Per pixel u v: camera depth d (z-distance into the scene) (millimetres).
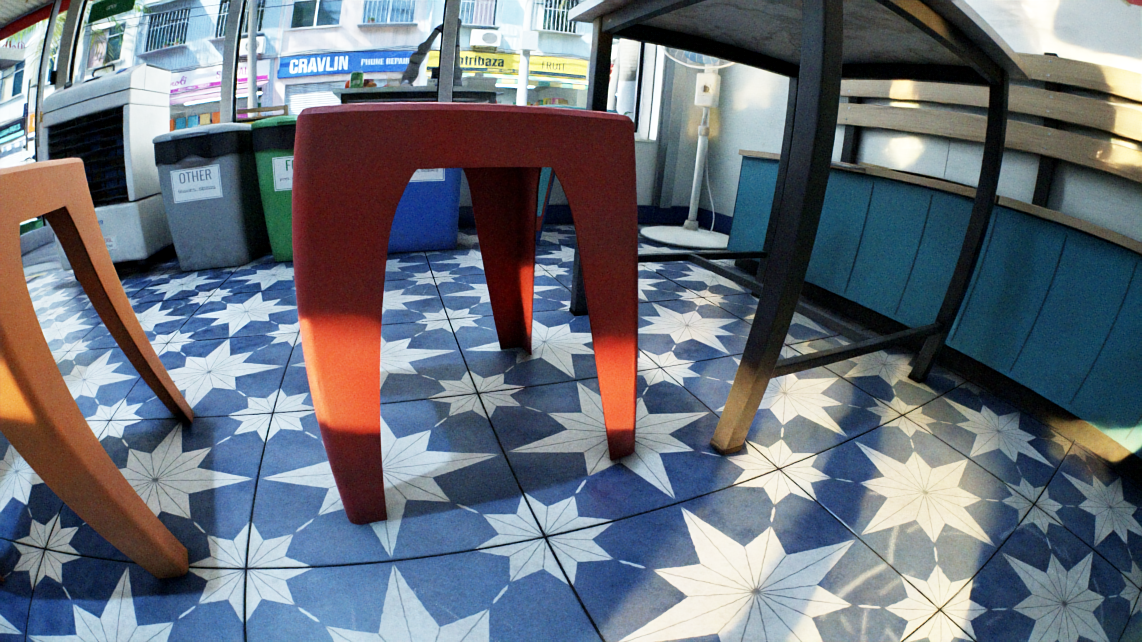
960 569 294
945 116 876
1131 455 329
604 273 412
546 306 998
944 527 363
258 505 380
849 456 518
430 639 265
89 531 251
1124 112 372
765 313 447
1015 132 695
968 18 305
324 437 343
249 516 361
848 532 386
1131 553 175
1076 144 541
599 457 526
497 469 494
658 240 1677
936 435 546
